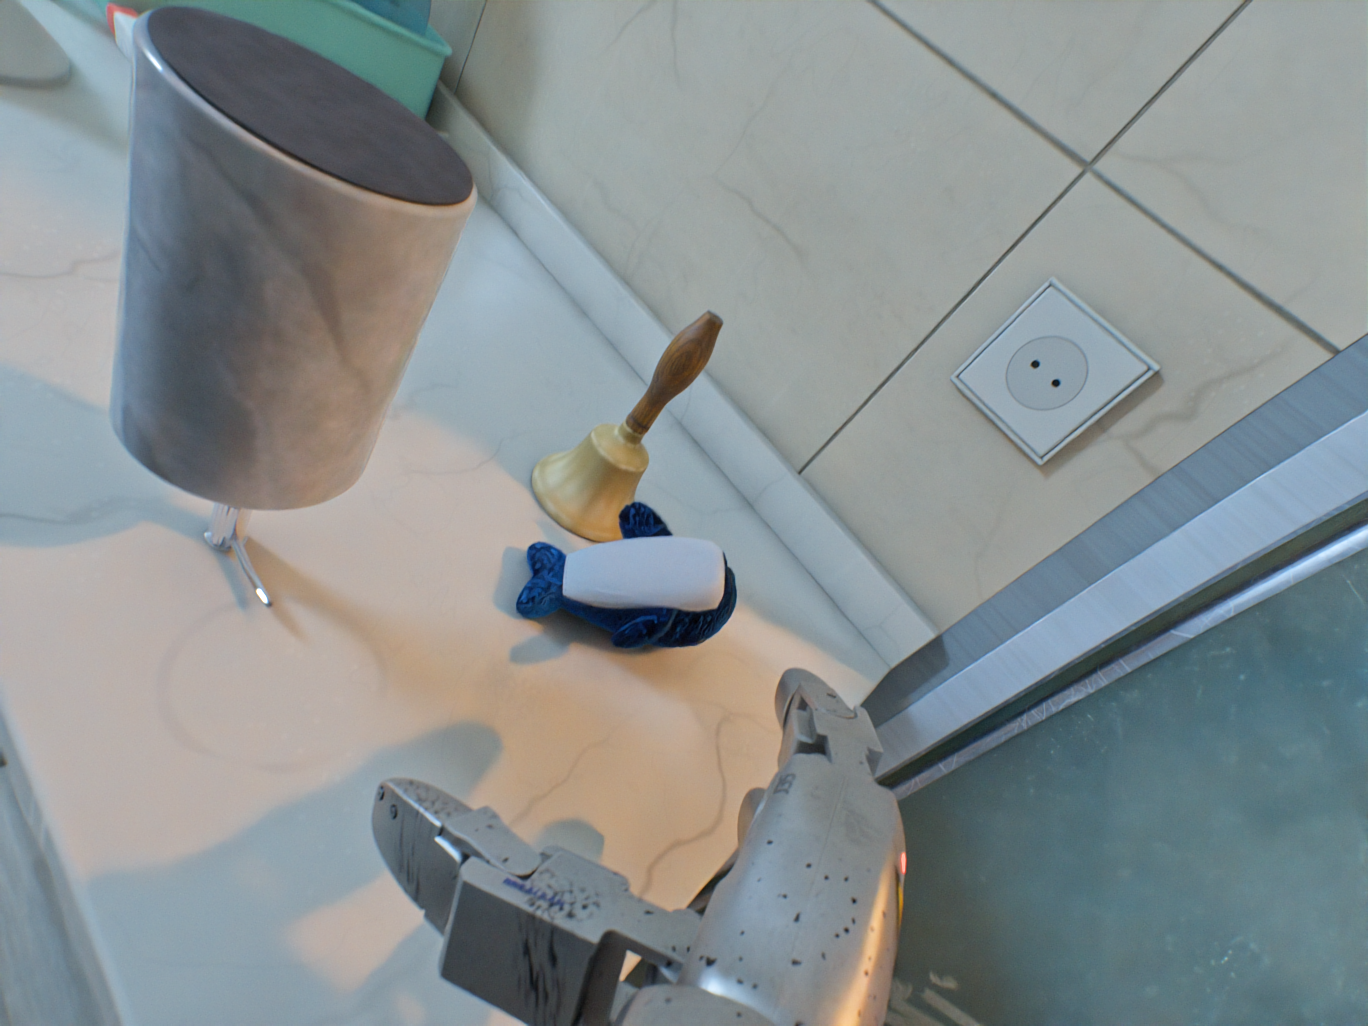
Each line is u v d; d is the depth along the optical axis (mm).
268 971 207
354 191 164
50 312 319
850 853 143
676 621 355
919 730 554
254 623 275
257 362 190
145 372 197
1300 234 370
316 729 261
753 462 582
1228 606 430
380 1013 215
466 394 463
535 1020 140
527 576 381
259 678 261
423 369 454
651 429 582
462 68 724
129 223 178
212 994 197
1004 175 445
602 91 622
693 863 317
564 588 358
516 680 330
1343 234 361
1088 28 406
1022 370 453
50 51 432
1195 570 422
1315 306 371
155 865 208
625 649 387
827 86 501
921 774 579
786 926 128
